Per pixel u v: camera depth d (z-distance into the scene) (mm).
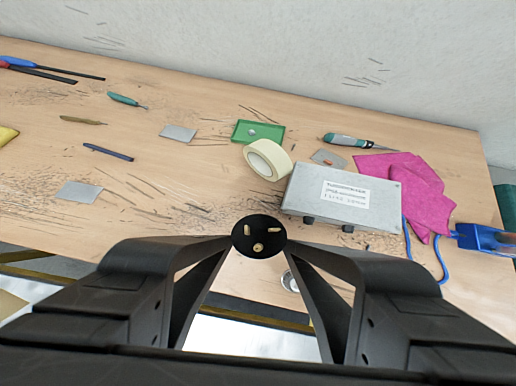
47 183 351
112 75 491
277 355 278
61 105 435
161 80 496
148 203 348
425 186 388
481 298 316
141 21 402
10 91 443
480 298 316
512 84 362
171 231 329
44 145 386
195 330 284
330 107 496
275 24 350
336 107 497
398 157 428
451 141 472
